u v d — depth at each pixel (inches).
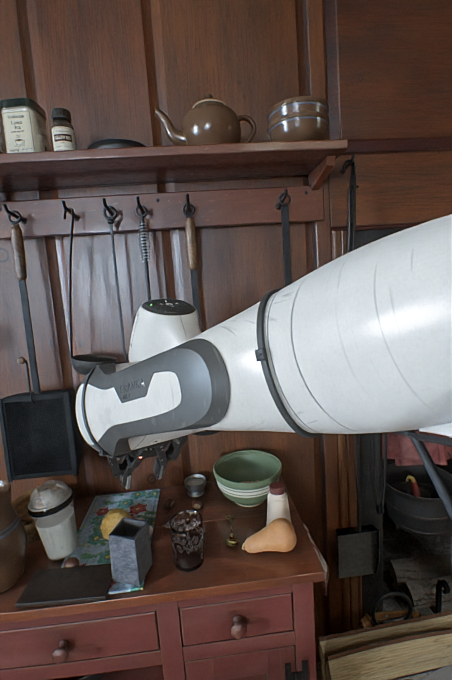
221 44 37.89
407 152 40.28
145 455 22.81
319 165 35.89
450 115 40.52
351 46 38.66
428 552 68.19
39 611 27.44
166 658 29.79
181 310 17.75
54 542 31.87
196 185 39.53
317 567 29.62
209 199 38.20
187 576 29.65
